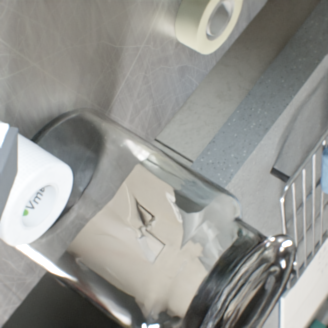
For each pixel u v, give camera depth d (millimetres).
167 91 569
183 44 552
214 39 545
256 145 673
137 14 481
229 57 738
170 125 714
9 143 144
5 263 503
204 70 603
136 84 525
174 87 575
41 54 422
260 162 704
